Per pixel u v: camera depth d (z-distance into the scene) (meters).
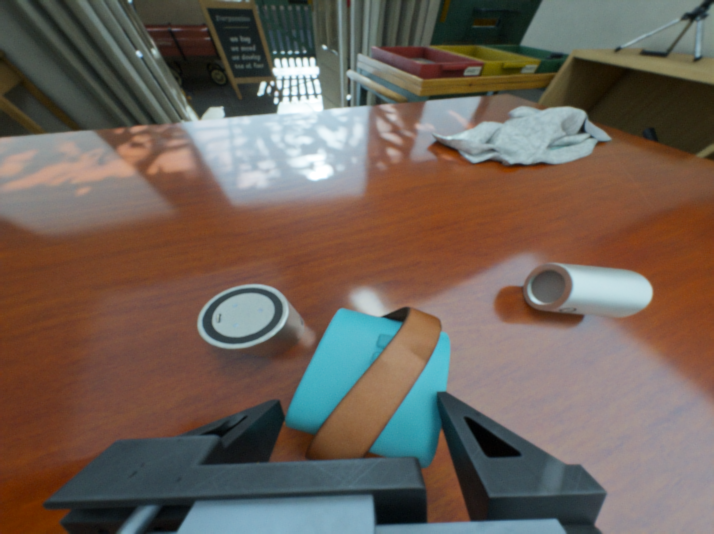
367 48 1.657
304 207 0.325
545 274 0.221
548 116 0.429
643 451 0.162
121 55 1.274
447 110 0.612
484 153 0.425
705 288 0.257
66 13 1.113
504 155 0.418
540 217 0.329
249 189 0.349
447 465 0.153
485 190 0.369
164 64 1.861
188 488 0.052
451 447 0.093
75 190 0.333
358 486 0.050
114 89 1.325
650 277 0.264
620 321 0.227
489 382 0.187
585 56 0.727
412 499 0.051
